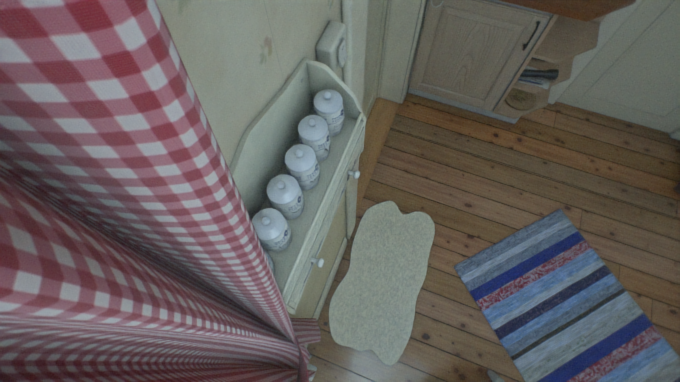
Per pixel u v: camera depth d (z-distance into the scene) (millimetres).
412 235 1992
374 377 1726
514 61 1764
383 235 1994
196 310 167
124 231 180
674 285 1873
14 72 81
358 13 654
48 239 84
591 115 2296
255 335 286
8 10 68
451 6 1631
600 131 2248
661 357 1735
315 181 539
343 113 561
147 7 78
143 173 121
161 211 148
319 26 549
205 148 121
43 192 139
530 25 1572
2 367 141
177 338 230
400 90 2233
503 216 2037
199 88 322
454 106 2340
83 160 114
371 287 1884
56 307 81
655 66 1884
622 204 2054
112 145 106
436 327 1810
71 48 76
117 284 104
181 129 107
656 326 1796
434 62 1960
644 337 1771
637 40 1797
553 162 2167
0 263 65
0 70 80
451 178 2136
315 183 547
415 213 2043
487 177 2135
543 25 1554
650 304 1837
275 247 484
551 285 1877
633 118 2222
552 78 1876
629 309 1824
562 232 1988
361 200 2089
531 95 2148
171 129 106
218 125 372
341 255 1886
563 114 2302
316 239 549
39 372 156
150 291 126
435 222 2029
